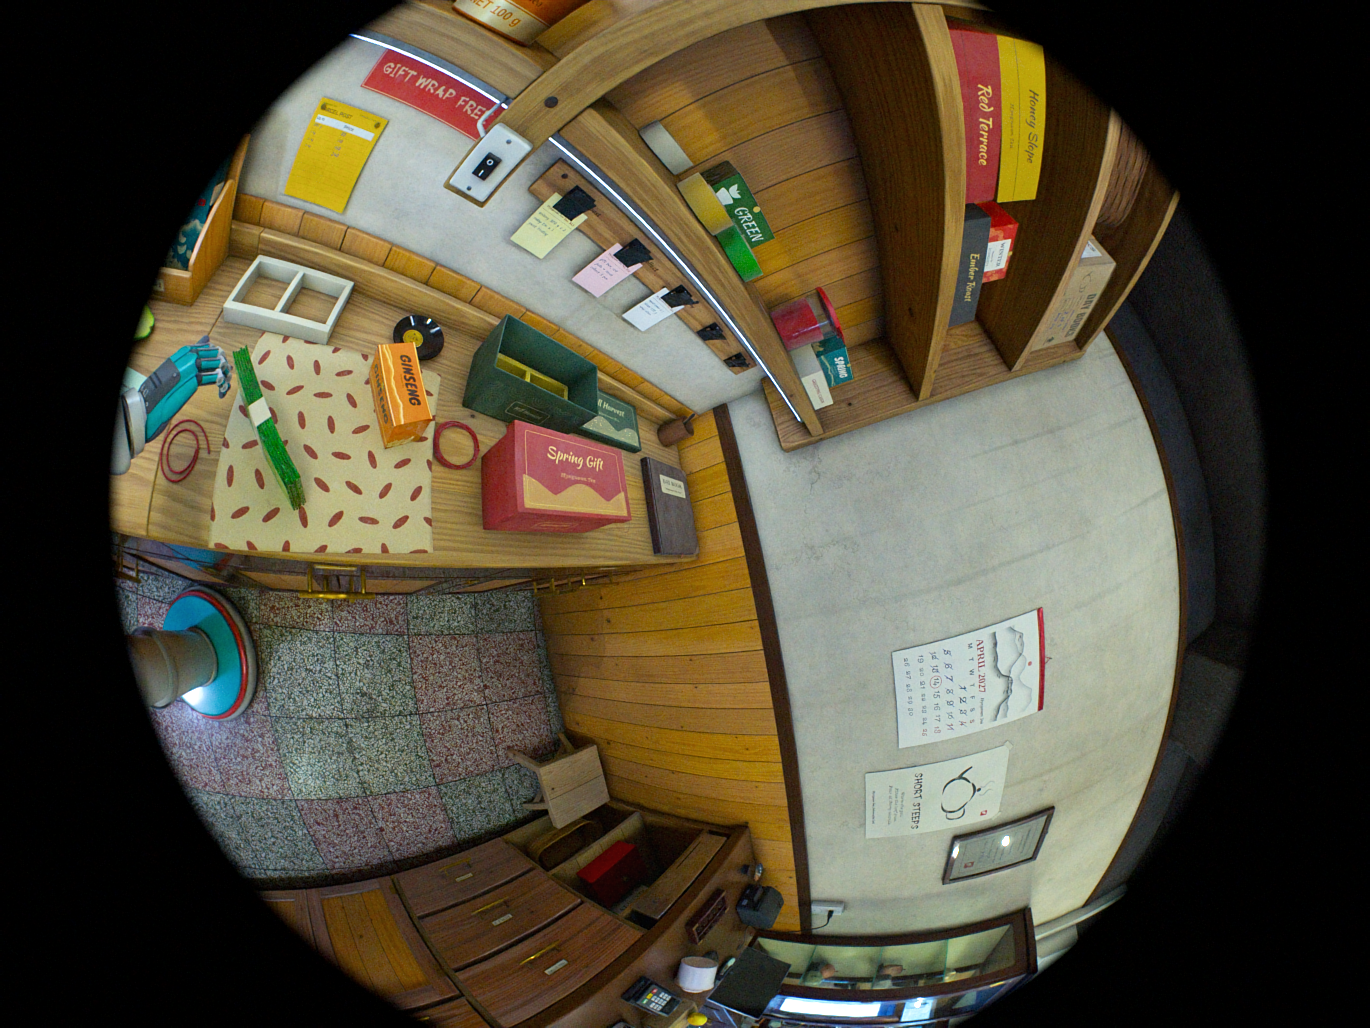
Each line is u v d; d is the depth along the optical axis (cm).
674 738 96.7
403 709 71.7
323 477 23.7
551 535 56.2
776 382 57.9
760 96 17.9
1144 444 27.8
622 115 18.9
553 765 91.7
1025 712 43.8
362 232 19.5
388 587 61.0
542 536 54.4
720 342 69.8
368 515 29.0
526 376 54.9
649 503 83.5
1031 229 20.6
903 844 50.7
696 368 81.1
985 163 11.4
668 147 21.1
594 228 36.4
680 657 99.3
